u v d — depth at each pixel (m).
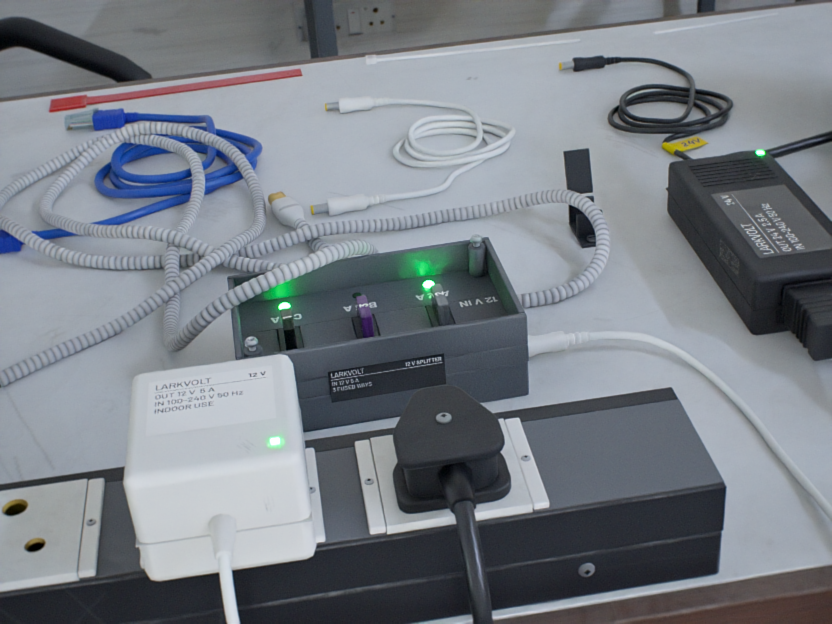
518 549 0.441
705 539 0.451
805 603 0.455
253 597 0.435
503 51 0.932
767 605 0.453
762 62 0.879
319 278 0.598
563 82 0.873
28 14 2.102
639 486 0.443
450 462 0.426
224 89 0.909
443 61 0.924
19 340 0.637
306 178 0.773
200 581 0.428
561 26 2.246
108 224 0.733
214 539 0.394
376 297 0.595
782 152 0.742
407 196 0.734
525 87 0.870
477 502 0.435
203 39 2.166
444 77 0.897
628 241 0.678
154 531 0.402
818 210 0.625
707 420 0.541
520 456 0.458
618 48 0.921
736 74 0.864
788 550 0.471
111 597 0.426
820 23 0.936
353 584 0.438
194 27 2.153
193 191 0.738
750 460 0.516
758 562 0.466
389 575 0.439
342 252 0.580
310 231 0.684
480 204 0.708
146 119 0.862
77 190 0.783
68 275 0.691
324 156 0.798
